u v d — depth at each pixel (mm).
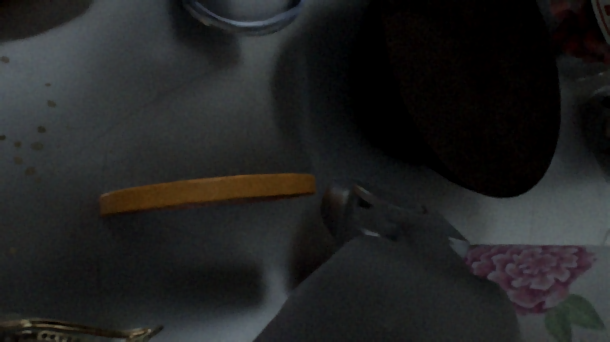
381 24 207
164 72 194
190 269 187
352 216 121
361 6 275
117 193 153
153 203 146
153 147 186
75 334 159
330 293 59
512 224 331
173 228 186
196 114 200
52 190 162
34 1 169
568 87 424
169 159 189
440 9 309
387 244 77
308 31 246
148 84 189
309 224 226
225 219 200
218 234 197
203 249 192
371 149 259
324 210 162
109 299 167
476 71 323
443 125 300
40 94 165
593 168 426
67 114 169
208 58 208
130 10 190
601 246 231
